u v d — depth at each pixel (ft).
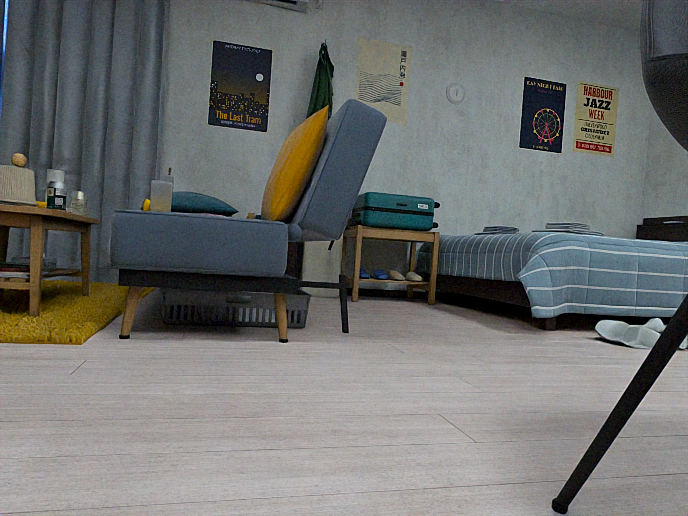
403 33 12.364
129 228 4.768
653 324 6.962
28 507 1.811
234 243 5.024
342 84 12.014
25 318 5.266
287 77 11.671
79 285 9.201
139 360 4.145
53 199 6.311
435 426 3.004
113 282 10.509
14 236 10.010
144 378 3.610
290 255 10.896
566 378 4.584
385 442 2.689
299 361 4.519
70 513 1.791
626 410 1.881
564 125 13.644
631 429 3.210
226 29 11.282
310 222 5.226
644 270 8.295
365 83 12.156
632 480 2.417
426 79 12.563
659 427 3.294
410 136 12.507
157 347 4.696
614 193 14.144
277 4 11.448
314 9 11.777
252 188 11.554
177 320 6.038
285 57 11.643
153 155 10.573
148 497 1.940
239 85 11.395
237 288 5.144
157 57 10.598
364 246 12.299
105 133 10.373
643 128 14.322
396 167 12.441
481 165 13.041
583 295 7.996
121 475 2.105
